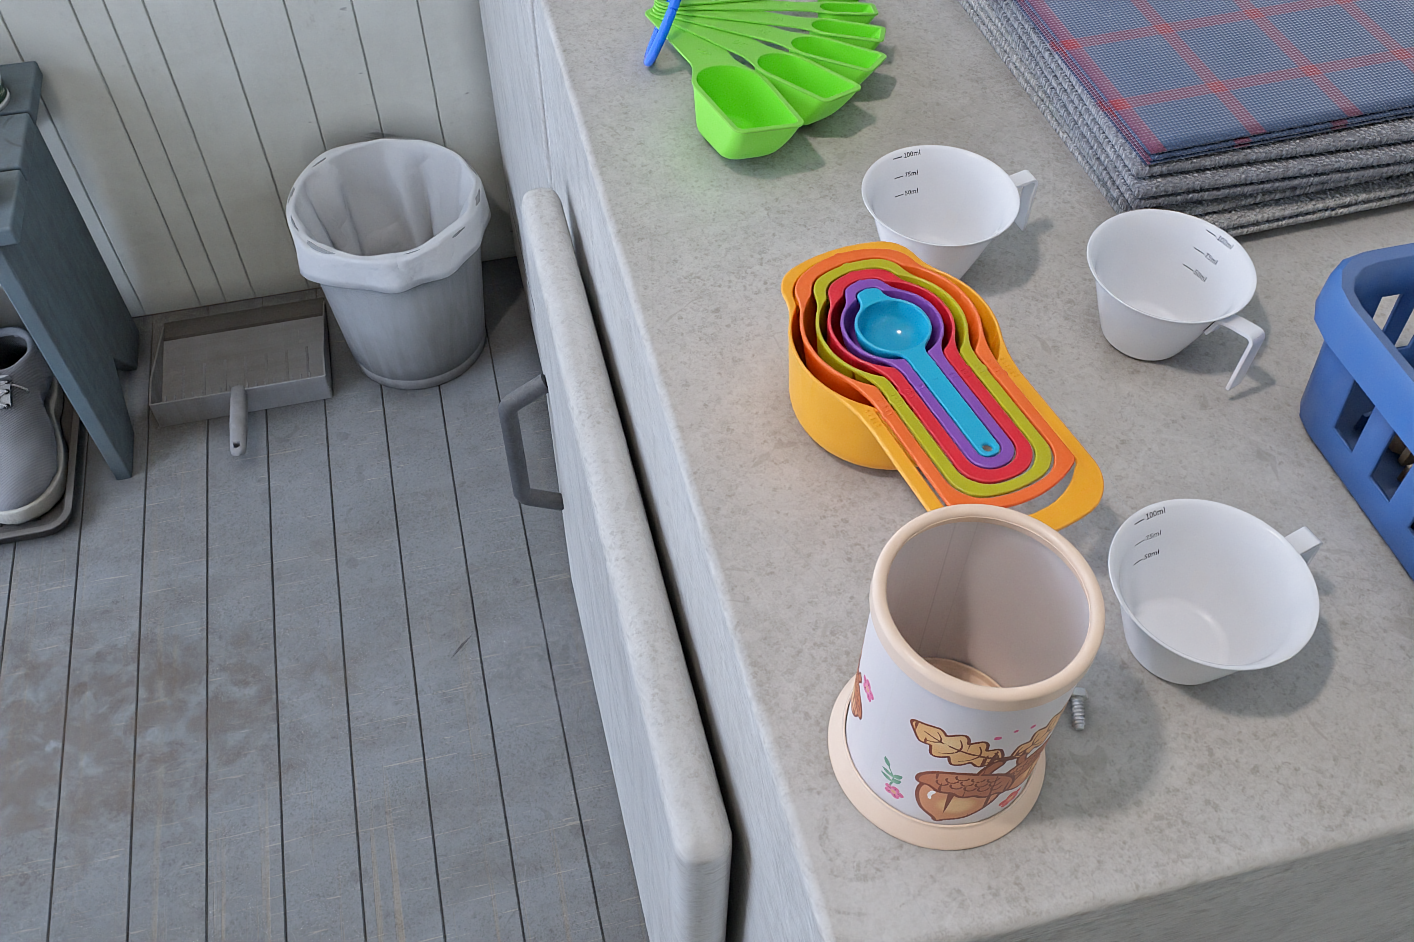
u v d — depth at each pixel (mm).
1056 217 677
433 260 1611
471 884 1368
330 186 1718
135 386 1825
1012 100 743
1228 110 637
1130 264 621
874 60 734
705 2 759
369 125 1751
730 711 564
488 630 1569
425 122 1769
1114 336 604
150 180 1736
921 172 646
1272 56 667
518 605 1592
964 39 783
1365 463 539
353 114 1732
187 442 1759
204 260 1862
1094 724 489
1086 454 507
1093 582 400
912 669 383
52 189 1608
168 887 1365
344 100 1712
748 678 502
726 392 597
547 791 1435
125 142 1682
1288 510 554
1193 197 631
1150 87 649
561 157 882
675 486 606
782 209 681
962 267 623
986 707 379
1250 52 669
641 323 627
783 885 507
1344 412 587
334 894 1361
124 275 1848
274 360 1853
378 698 1509
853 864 454
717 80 717
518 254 1872
